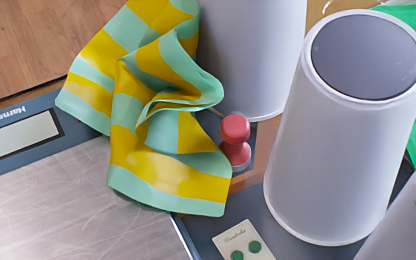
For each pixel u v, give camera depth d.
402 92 0.346
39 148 0.485
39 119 0.503
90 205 0.450
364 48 0.362
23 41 1.766
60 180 0.461
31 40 1.768
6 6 1.835
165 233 0.439
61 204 0.451
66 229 0.441
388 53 0.360
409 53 0.359
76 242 0.436
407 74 0.352
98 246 0.434
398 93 0.345
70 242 0.436
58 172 0.465
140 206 0.450
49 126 0.497
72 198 0.453
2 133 0.496
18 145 0.487
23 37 1.774
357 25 0.371
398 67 0.354
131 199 0.453
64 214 0.447
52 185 0.459
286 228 0.468
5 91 1.677
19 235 0.439
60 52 1.745
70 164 0.468
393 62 0.356
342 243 0.461
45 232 0.440
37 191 0.457
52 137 0.490
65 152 0.473
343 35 0.367
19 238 0.438
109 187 0.458
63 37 1.773
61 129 0.495
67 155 0.472
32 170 0.466
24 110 0.510
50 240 0.437
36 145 0.487
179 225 0.450
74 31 1.784
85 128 0.495
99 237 0.438
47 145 0.487
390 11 0.573
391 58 0.358
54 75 1.704
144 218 0.445
